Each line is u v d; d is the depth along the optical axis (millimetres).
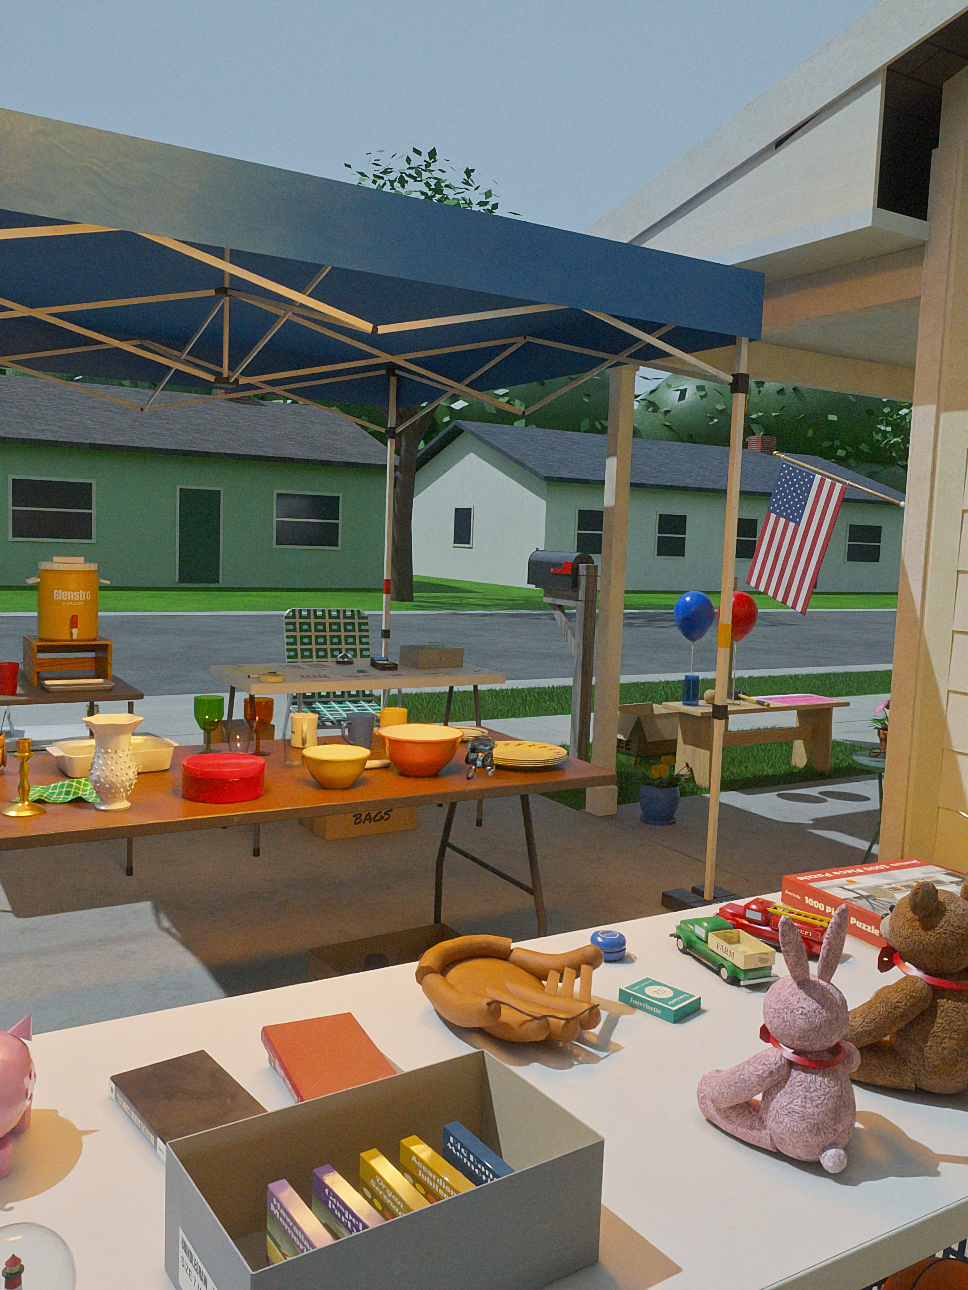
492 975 1460
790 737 6449
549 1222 908
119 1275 906
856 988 1554
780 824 5278
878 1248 993
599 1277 926
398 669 4916
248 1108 1132
